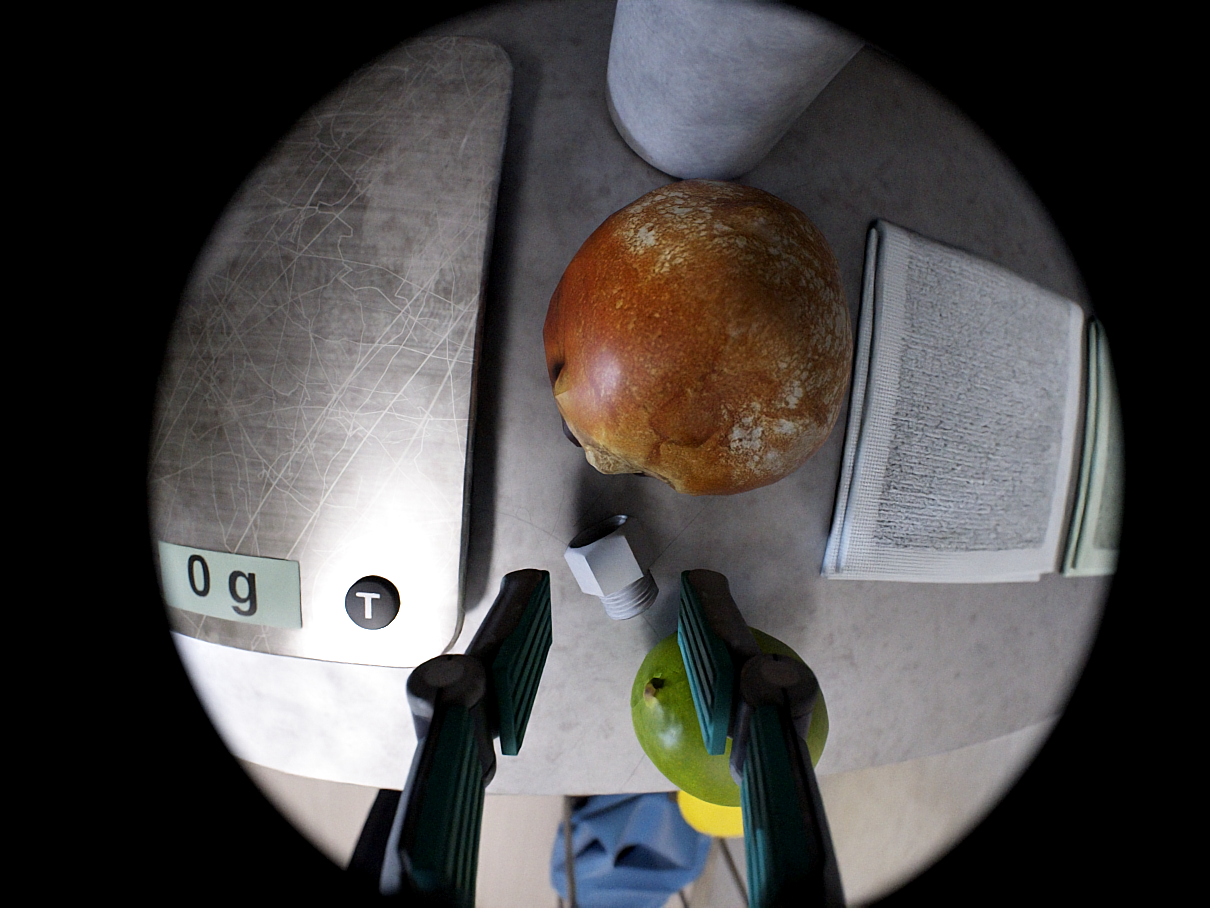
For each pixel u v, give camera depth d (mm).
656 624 171
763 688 77
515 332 150
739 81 100
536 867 1239
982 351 175
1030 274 187
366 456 130
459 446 134
